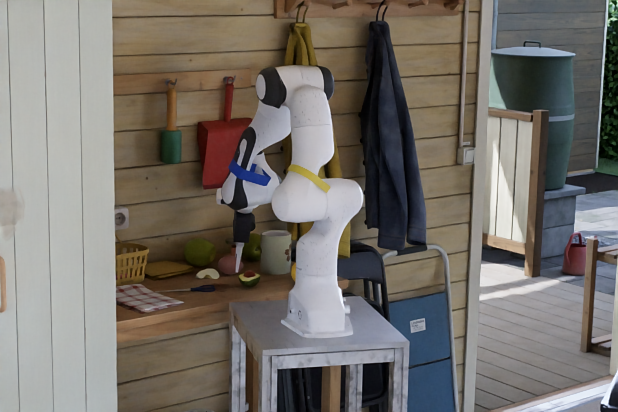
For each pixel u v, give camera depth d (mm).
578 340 6232
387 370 4454
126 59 3799
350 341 3197
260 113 3481
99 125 3171
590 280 5968
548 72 7706
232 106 4072
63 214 3151
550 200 7876
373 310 3483
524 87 7719
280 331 3271
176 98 3876
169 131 3869
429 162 4672
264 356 3118
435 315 4740
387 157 4235
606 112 12024
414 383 4679
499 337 6256
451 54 4648
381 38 4300
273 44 4132
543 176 7354
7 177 3039
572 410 5222
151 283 3749
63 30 3065
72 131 3127
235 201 3563
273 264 3873
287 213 3225
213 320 3580
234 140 4021
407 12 4449
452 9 4565
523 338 6247
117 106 3807
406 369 3222
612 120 11874
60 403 3238
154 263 3940
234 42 4034
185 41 3918
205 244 3930
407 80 4532
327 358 3164
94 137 3168
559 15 10644
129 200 3889
